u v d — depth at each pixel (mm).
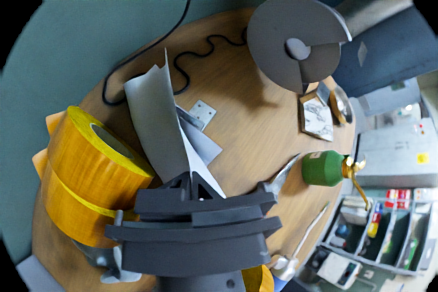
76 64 96
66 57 67
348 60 418
